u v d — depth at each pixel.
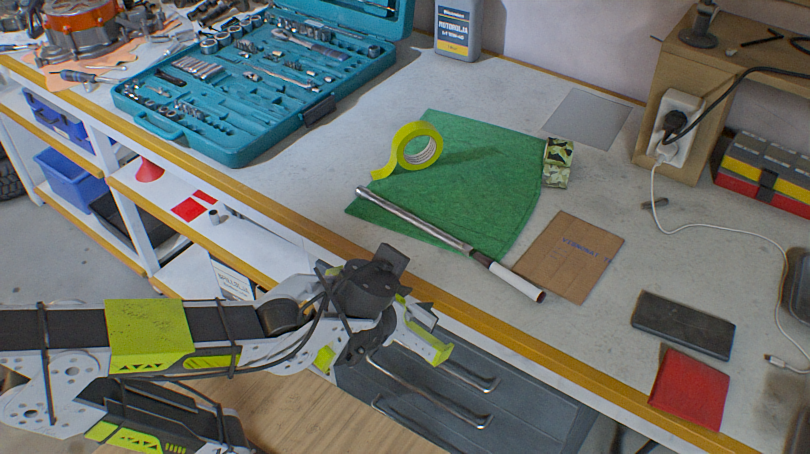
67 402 0.505
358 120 1.311
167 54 1.524
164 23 1.704
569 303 0.936
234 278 1.822
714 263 0.995
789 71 0.936
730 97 1.078
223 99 1.327
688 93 1.044
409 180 1.154
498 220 1.072
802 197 1.051
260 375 0.939
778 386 0.814
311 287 0.642
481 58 1.518
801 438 0.738
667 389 0.812
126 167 1.759
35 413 0.500
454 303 0.939
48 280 2.155
